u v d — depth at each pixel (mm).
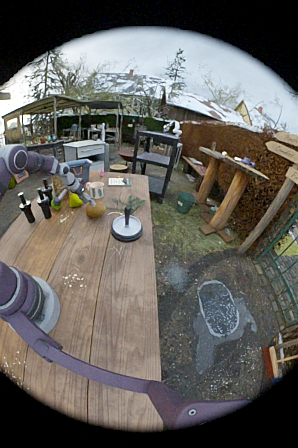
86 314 301
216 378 566
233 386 482
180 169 3995
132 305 345
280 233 1142
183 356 728
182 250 1535
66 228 513
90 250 458
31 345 130
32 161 206
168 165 1720
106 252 464
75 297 328
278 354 594
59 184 577
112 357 232
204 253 1547
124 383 117
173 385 551
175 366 667
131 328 296
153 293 381
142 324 308
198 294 1148
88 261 424
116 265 433
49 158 265
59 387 138
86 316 297
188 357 721
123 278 403
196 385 541
